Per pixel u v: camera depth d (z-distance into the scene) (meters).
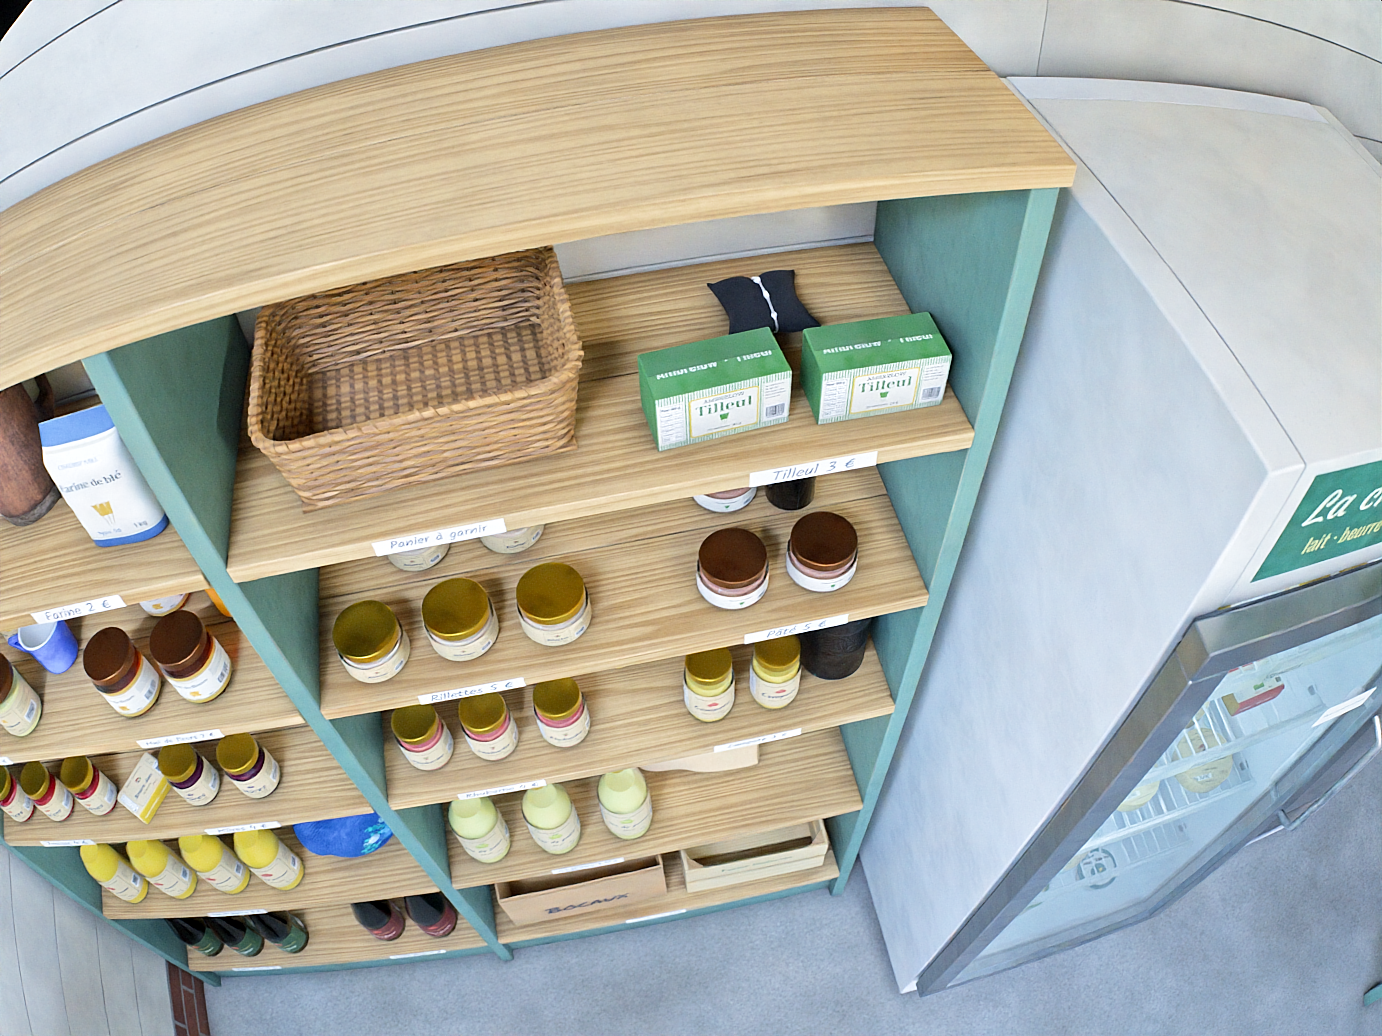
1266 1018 2.008
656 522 1.329
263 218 0.732
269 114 0.846
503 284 1.069
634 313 1.126
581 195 0.724
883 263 1.176
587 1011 2.155
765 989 2.184
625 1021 2.141
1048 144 0.773
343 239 0.705
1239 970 2.108
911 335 0.994
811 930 2.267
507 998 2.170
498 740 1.398
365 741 1.363
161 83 0.806
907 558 1.289
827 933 2.262
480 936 2.075
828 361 0.973
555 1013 2.151
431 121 0.806
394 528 0.953
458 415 0.906
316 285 0.701
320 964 2.035
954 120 0.791
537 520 0.976
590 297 1.145
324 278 0.698
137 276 0.701
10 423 0.873
